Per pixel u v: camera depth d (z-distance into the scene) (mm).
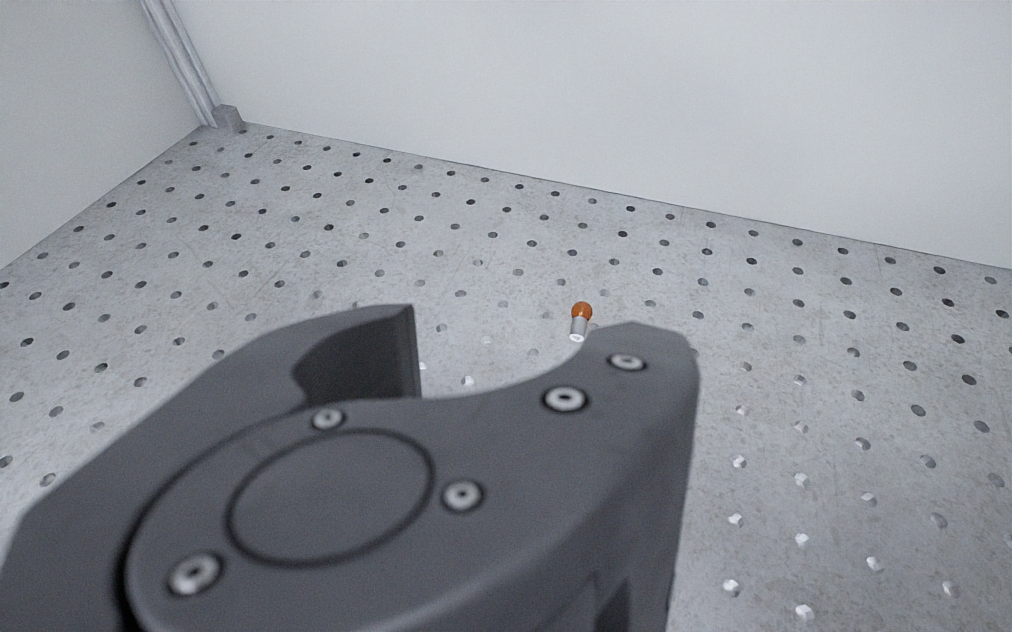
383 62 635
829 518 398
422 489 61
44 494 61
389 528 55
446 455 67
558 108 603
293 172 708
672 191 637
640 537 75
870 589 366
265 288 566
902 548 383
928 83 463
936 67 452
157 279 577
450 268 582
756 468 425
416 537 54
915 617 354
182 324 534
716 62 509
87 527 56
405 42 605
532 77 585
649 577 84
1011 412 455
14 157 576
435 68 617
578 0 508
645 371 92
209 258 598
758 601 362
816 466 425
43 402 475
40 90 583
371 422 75
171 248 610
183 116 760
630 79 550
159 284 572
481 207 652
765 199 603
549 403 79
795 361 493
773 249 595
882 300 542
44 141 599
